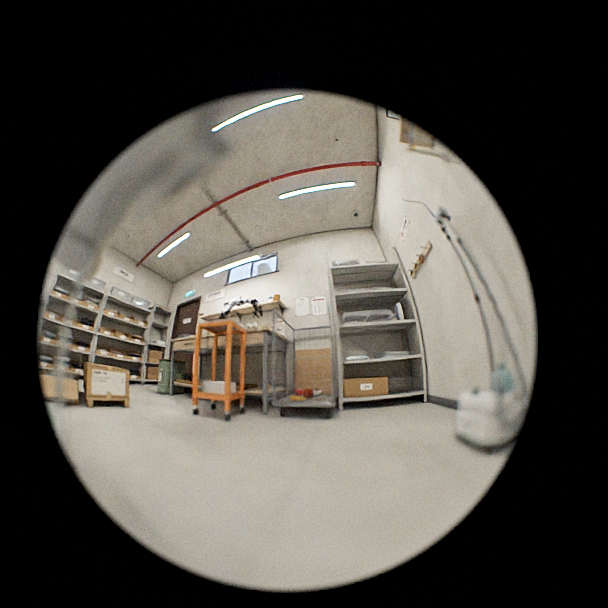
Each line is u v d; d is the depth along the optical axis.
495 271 0.320
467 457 0.242
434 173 0.417
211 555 0.099
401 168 0.725
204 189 1.453
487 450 0.194
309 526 0.213
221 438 0.775
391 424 0.859
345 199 1.771
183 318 3.318
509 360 0.286
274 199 1.850
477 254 0.421
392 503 0.228
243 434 0.878
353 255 2.232
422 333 1.335
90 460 0.173
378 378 1.435
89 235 0.188
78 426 0.285
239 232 2.414
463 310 0.676
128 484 0.199
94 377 0.656
